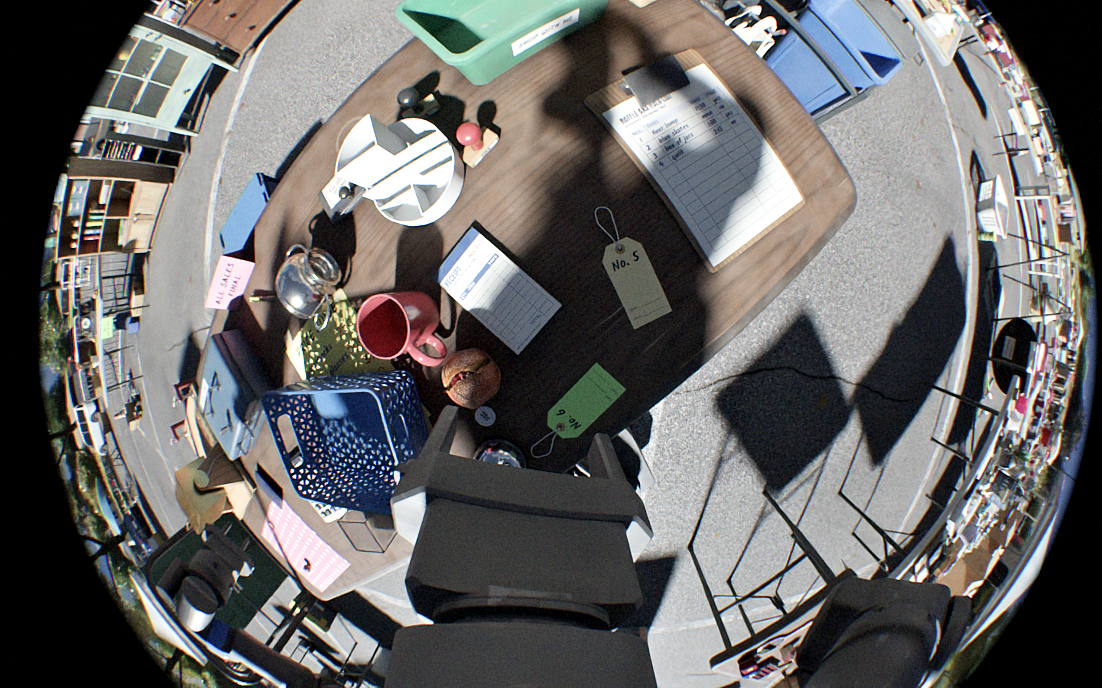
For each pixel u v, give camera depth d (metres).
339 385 0.387
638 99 0.386
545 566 0.094
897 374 1.207
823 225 0.419
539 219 0.432
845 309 1.164
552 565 0.095
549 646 0.054
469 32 0.375
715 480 1.297
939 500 1.400
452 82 0.397
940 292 1.120
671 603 1.448
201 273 1.191
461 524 0.102
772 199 0.413
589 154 0.416
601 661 0.053
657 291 0.443
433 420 0.481
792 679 1.814
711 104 0.392
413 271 0.445
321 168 0.419
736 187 0.413
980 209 0.933
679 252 0.435
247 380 0.422
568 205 0.428
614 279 0.442
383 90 0.397
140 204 0.774
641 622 1.482
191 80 0.589
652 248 0.435
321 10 0.916
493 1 0.362
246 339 0.471
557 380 0.466
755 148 0.401
